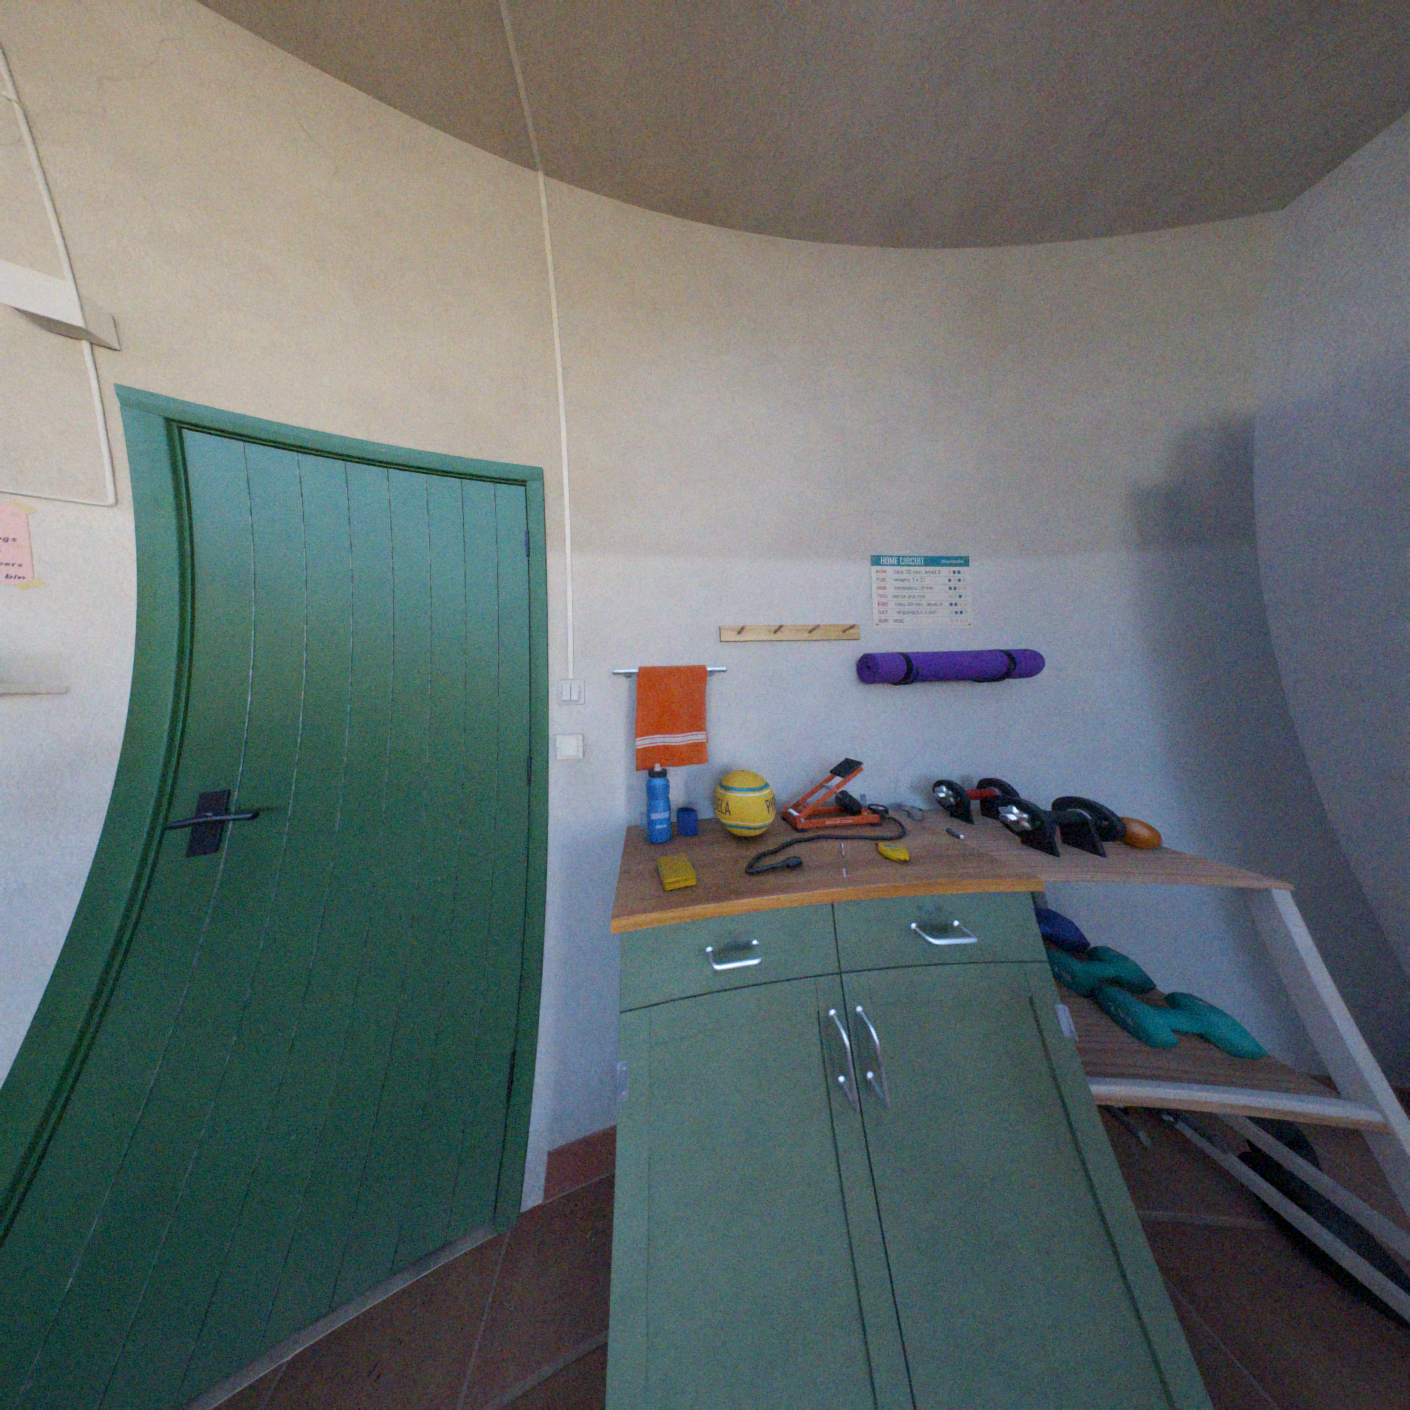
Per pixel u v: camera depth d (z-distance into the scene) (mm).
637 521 1108
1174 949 1252
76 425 933
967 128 1160
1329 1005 835
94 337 937
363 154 1075
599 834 1007
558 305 1126
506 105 1070
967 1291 656
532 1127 936
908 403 1302
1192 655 1373
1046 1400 661
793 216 1229
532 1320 820
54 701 882
